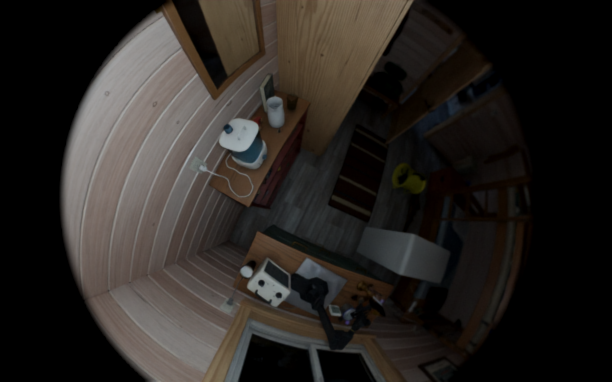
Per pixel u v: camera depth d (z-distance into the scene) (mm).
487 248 955
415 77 1220
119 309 176
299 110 868
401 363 409
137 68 129
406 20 541
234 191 774
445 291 1161
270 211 1711
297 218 1726
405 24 623
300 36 461
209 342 333
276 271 723
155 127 291
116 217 242
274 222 1699
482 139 1124
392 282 1714
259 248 833
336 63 565
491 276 478
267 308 745
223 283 793
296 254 847
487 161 1230
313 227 1728
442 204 1508
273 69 705
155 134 304
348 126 1942
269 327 647
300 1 263
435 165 2045
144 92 191
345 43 426
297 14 335
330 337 398
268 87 670
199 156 586
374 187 1851
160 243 501
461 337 416
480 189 884
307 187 1780
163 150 368
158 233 475
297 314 817
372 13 229
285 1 271
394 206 1851
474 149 1396
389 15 206
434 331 712
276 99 679
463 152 1651
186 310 418
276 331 634
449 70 665
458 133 1452
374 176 1871
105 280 183
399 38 839
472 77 393
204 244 1010
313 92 861
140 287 335
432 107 939
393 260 1005
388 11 191
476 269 1007
